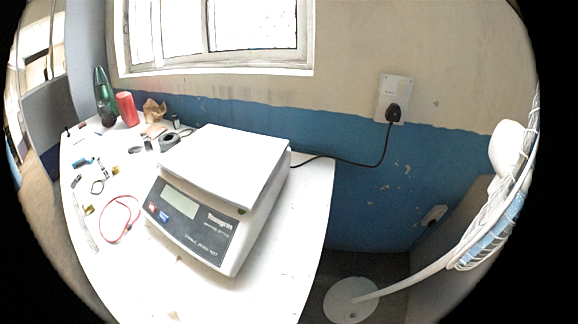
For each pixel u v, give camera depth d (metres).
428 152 0.358
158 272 0.142
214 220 0.214
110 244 0.144
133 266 0.129
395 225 0.501
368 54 0.353
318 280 0.545
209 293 0.133
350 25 0.344
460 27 0.194
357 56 0.367
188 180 0.251
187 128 0.660
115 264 0.109
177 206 0.234
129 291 0.072
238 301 0.128
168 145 0.487
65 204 0.144
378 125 0.406
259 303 0.127
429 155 0.359
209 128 0.432
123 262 0.125
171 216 0.221
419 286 0.224
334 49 0.383
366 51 0.353
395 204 0.468
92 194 0.240
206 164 0.294
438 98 0.301
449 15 0.202
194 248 0.181
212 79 0.566
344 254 0.674
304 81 0.446
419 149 0.371
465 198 0.287
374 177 0.467
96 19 0.739
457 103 0.271
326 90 0.432
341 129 0.456
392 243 0.549
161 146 0.483
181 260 0.181
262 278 0.171
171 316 0.066
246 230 0.200
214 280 0.159
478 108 0.226
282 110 0.507
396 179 0.435
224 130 0.422
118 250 0.143
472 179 0.274
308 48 0.504
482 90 0.203
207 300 0.120
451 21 0.206
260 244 0.235
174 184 0.267
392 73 0.343
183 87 0.645
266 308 0.118
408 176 0.413
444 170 0.342
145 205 0.237
